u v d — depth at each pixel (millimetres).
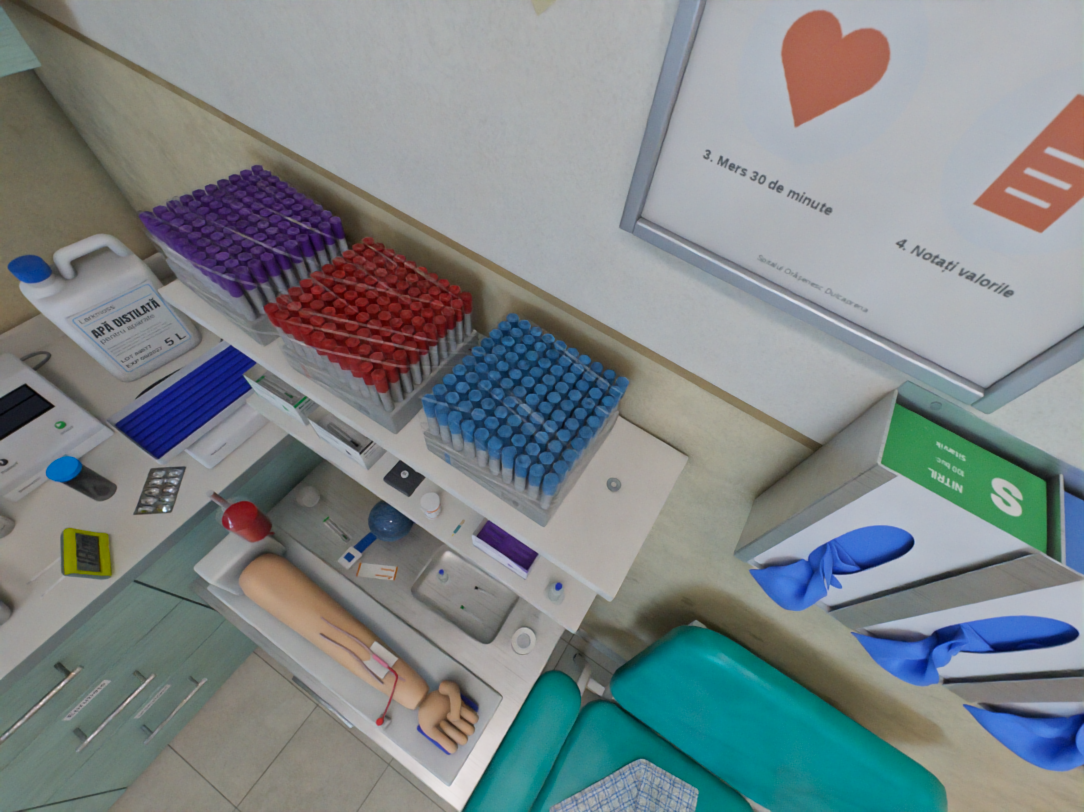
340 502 1126
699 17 285
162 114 729
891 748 729
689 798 1112
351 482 1155
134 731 1184
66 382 1043
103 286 911
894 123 273
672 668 858
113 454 974
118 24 626
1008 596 383
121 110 792
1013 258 287
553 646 1025
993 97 245
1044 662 415
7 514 889
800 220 337
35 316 1052
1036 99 238
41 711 905
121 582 867
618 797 1091
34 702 881
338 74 482
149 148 836
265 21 484
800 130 300
